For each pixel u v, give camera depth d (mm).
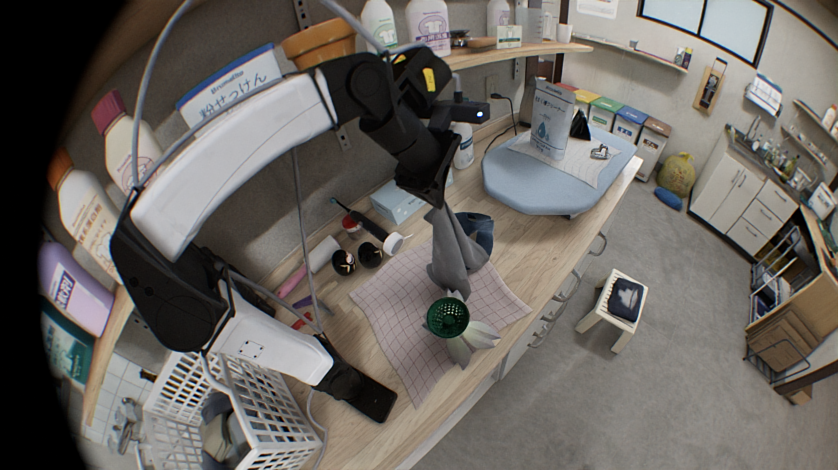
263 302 449
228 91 154
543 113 598
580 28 1655
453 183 749
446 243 453
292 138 144
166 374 192
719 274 1479
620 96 1965
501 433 1039
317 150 475
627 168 804
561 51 542
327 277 566
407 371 439
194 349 105
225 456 217
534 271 560
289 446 241
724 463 713
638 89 1776
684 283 1457
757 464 601
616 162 678
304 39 210
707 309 1324
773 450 598
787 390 745
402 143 250
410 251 601
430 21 326
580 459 931
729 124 1305
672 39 1167
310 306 519
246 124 106
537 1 601
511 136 922
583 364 1216
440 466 944
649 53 1360
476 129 862
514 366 1234
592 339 1292
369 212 692
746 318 1236
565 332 1326
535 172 636
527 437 1021
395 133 232
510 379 1195
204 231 319
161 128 138
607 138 773
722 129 1393
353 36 270
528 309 506
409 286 546
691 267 1530
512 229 633
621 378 1150
